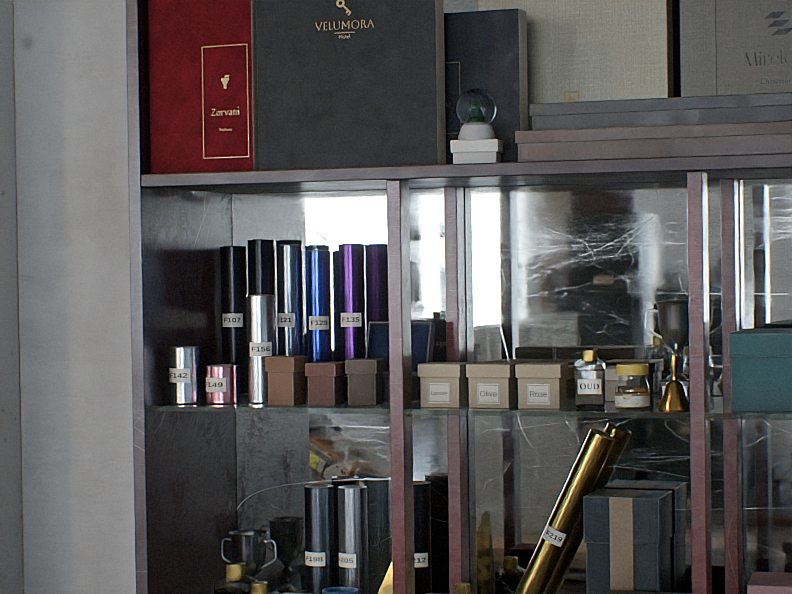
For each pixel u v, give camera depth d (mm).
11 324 3355
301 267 3107
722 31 2830
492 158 2728
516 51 2797
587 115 2692
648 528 2871
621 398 2705
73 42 3332
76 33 3329
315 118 2821
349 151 2806
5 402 3333
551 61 2916
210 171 2880
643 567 2878
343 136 2808
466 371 2775
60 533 3363
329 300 3090
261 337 2929
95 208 3324
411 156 2777
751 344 2635
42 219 3361
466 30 2825
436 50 2763
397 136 2782
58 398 3358
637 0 2871
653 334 2889
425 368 2798
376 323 3033
